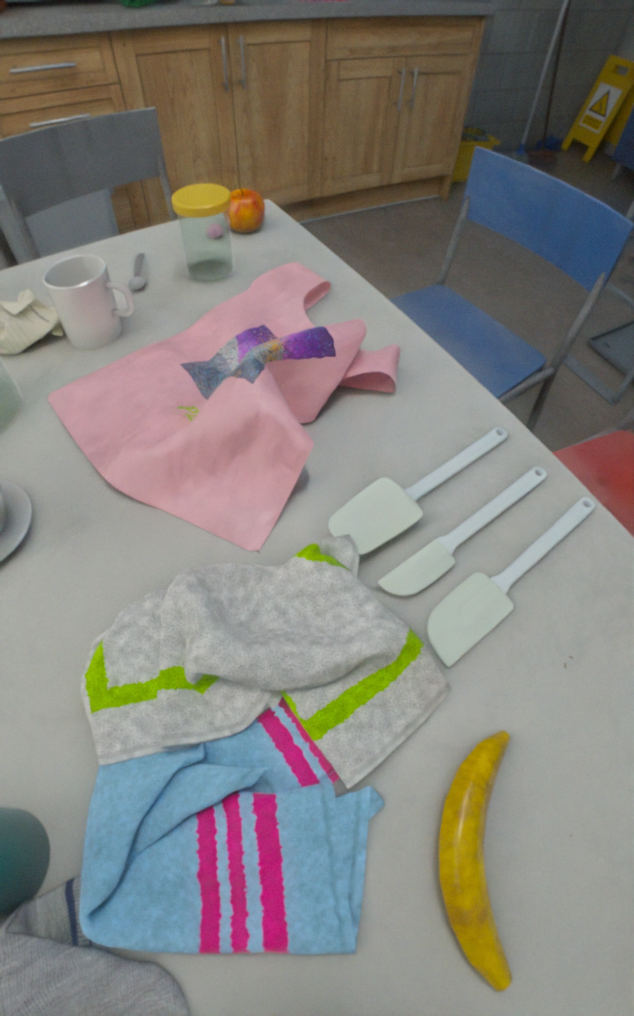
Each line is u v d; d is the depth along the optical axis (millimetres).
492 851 335
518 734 385
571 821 347
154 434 512
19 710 374
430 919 309
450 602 442
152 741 354
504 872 327
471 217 1148
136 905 297
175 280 726
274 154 1977
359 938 302
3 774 346
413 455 547
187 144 1768
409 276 2125
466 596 445
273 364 510
